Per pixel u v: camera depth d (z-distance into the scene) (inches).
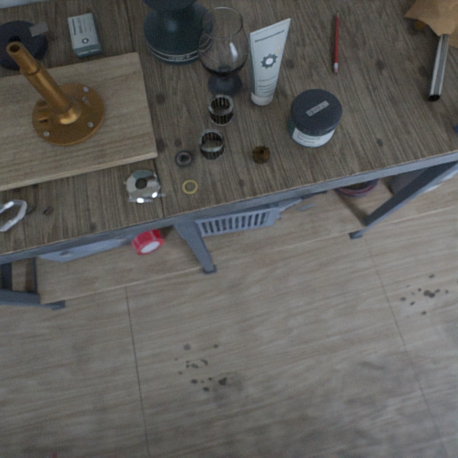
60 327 54.56
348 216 52.65
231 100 23.77
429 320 54.02
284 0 28.50
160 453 48.87
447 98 25.21
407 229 58.77
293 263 57.25
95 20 28.14
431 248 57.66
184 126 24.81
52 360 53.02
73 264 50.96
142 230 23.71
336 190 53.15
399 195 40.92
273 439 49.20
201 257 43.88
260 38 19.72
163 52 25.40
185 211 22.76
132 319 54.79
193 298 55.70
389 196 53.58
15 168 23.17
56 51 27.19
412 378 51.44
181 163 23.58
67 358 53.08
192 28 24.84
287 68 26.30
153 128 24.81
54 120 23.77
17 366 52.83
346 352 52.74
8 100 24.92
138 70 25.60
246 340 53.54
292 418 50.01
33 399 51.34
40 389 51.75
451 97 25.23
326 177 23.37
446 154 23.91
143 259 51.04
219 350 53.13
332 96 22.50
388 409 50.19
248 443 49.09
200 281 56.55
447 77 25.79
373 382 51.35
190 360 52.73
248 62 26.54
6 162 23.33
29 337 54.15
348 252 57.68
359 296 55.37
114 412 50.61
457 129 23.89
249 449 48.85
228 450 48.85
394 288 55.67
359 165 23.61
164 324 54.48
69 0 28.86
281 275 56.65
